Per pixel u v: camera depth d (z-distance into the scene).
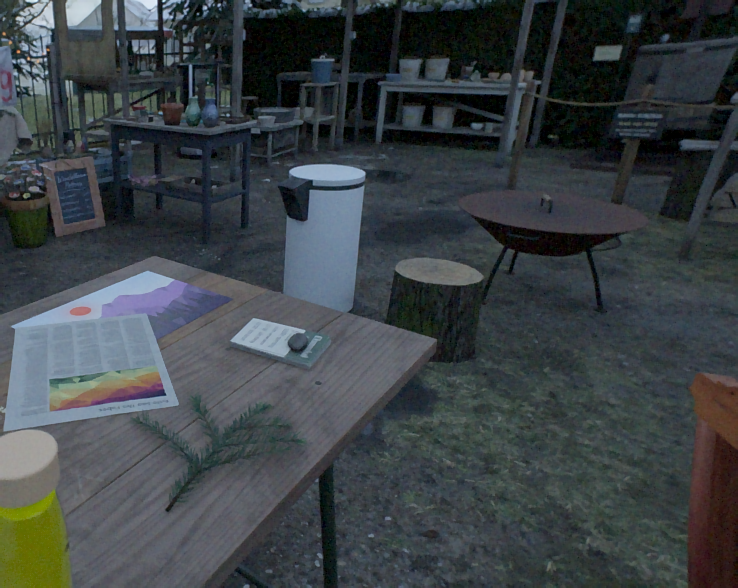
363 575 1.501
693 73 5.466
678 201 4.278
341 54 8.475
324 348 1.024
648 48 5.631
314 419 0.844
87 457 0.773
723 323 2.805
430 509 1.706
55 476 0.482
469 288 2.380
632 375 2.375
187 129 3.737
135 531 0.657
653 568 1.561
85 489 0.719
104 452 0.782
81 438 0.810
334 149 7.204
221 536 0.650
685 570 1.568
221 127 3.768
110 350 1.033
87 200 4.242
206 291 1.275
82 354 1.022
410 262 2.610
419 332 2.456
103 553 0.631
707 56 5.416
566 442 1.976
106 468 0.753
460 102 7.660
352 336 1.078
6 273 3.471
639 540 1.633
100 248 3.875
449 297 2.385
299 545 1.587
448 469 1.861
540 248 2.808
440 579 1.492
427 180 5.604
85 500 0.703
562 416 2.119
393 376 0.950
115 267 3.540
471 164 6.264
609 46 6.192
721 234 3.981
